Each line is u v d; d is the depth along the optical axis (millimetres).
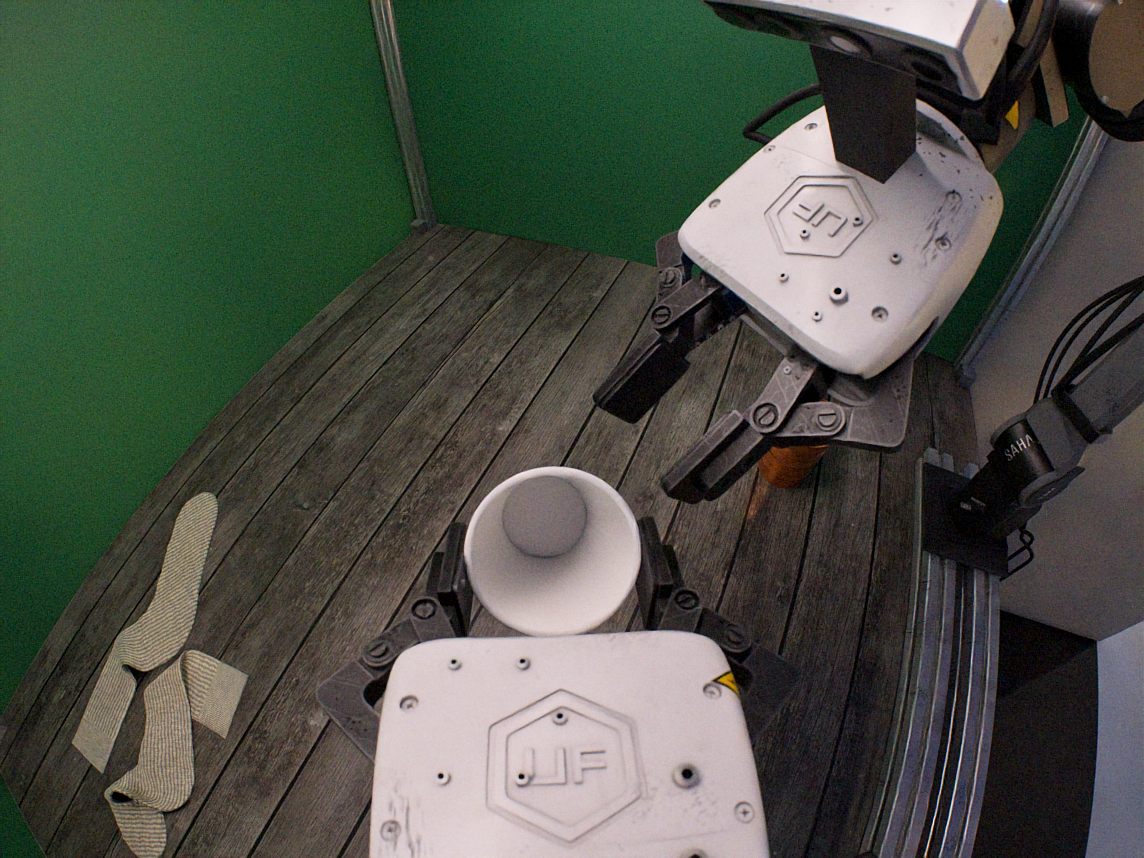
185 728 372
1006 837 742
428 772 96
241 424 647
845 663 424
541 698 115
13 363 334
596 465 589
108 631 433
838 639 441
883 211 136
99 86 314
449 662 122
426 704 112
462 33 631
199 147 477
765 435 163
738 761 100
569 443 611
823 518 531
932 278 125
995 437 396
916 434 602
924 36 67
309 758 375
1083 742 840
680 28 520
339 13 563
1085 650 1021
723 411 637
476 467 592
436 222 982
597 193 783
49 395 389
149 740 354
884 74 98
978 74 69
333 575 502
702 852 78
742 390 659
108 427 482
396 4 616
